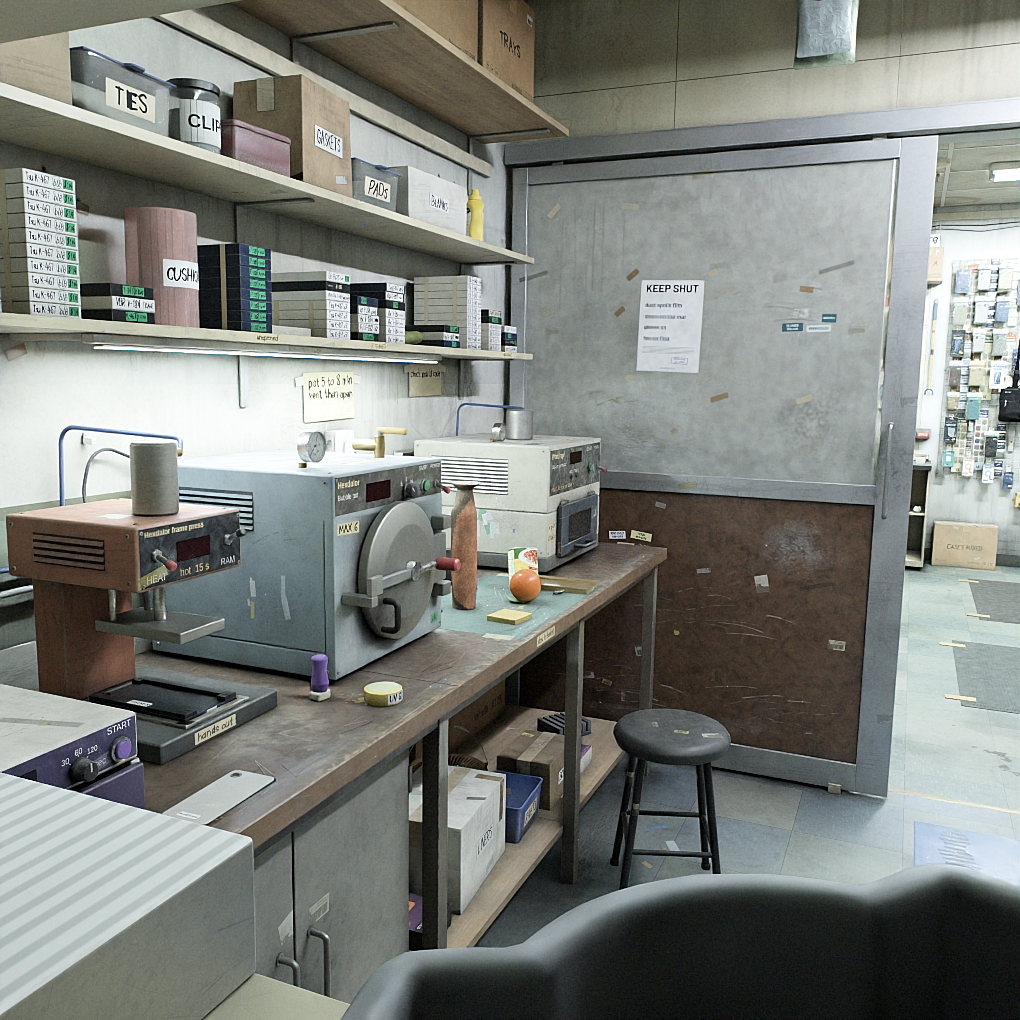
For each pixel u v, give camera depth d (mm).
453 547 2151
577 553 2780
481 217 2793
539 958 141
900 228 2735
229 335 1658
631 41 3021
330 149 1933
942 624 5139
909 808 2906
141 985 241
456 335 2518
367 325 2104
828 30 2186
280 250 2115
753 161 2874
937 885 165
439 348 2390
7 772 963
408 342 2374
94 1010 227
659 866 2535
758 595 3044
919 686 4080
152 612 1467
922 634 4927
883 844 2676
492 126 2810
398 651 1838
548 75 3145
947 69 2676
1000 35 2614
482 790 2173
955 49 2662
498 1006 138
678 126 2995
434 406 2850
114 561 1301
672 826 2764
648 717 2411
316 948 1413
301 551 1613
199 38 1830
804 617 2994
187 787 1221
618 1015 152
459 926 1973
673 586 3155
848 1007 158
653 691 3231
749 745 3119
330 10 1935
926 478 6911
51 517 1353
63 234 1353
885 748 2935
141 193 1730
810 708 3023
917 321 2747
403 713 1501
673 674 3194
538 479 2521
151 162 1594
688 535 3113
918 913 162
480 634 1969
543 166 3191
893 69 2731
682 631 3162
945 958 165
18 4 250
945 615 5341
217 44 1862
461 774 2258
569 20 3093
